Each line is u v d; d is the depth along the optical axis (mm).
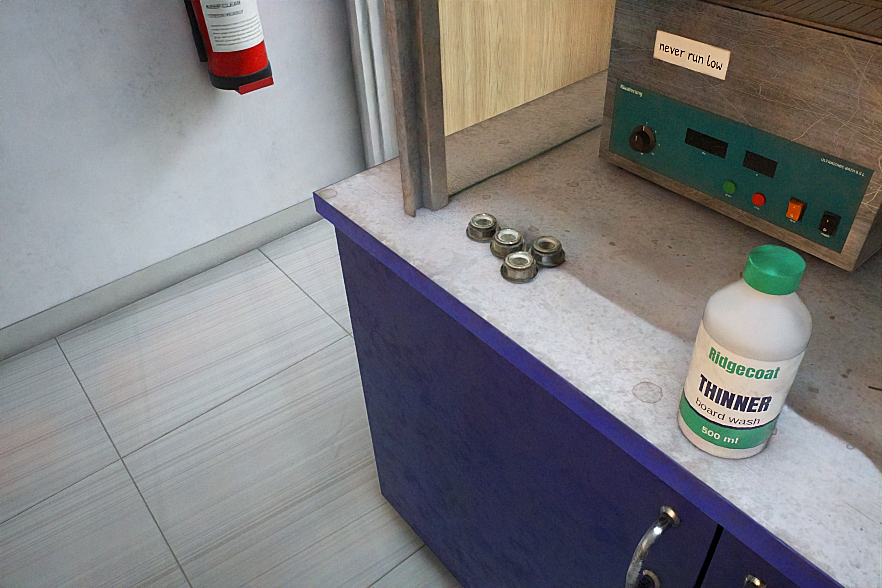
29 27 1470
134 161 1750
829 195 673
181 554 1334
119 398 1658
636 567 611
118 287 1884
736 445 527
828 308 669
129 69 1637
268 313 1876
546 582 892
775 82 666
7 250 1659
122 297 1906
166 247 1923
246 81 1657
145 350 1785
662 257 744
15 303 1732
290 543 1341
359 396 1628
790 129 675
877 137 615
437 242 785
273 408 1612
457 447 929
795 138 675
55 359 1775
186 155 1830
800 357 478
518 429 768
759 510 505
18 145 1565
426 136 771
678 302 686
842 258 691
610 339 650
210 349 1776
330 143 2105
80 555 1342
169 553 1336
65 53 1536
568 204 833
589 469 686
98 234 1782
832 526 493
